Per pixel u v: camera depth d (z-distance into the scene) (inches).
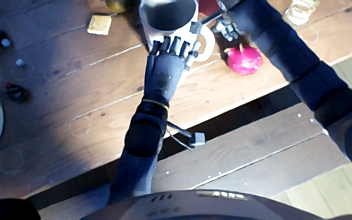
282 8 34.41
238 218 6.49
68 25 34.70
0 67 32.99
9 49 33.81
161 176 39.41
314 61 17.83
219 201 8.29
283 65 18.62
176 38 20.53
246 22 18.83
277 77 31.24
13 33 34.59
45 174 28.49
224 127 59.51
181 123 29.81
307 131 40.85
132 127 18.25
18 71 32.72
